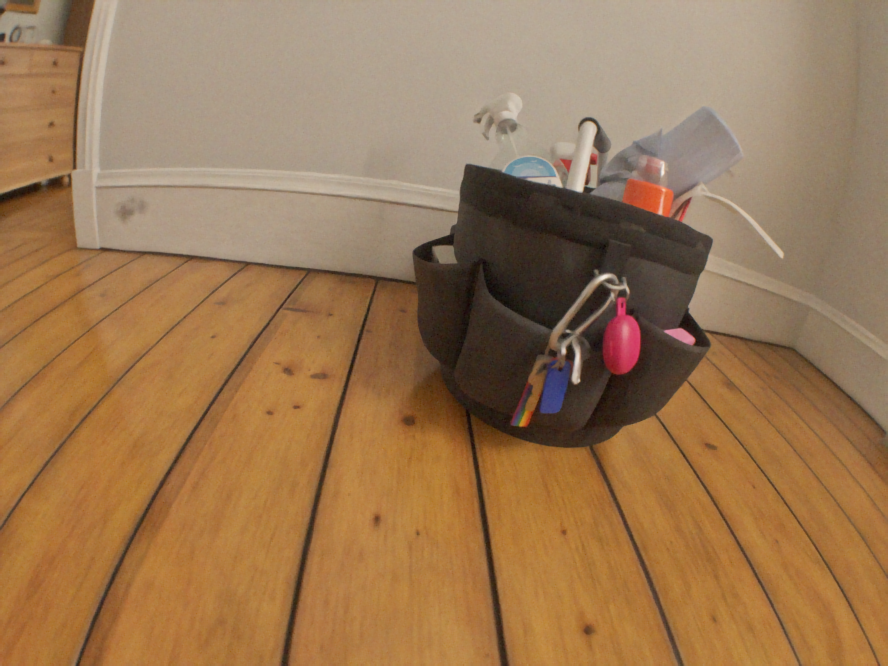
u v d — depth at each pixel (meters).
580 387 0.322
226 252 0.730
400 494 0.318
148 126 0.604
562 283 0.325
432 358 0.537
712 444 0.437
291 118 0.639
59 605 0.120
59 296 0.470
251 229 0.713
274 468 0.313
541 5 0.551
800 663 0.130
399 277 0.775
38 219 0.873
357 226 0.724
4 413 0.229
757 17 0.500
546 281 0.332
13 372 0.284
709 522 0.309
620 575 0.257
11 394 0.255
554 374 0.316
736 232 0.766
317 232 0.725
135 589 0.166
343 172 0.696
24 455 0.206
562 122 0.663
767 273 0.819
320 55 0.586
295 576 0.225
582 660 0.187
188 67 0.560
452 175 0.709
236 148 0.655
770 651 0.155
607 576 0.256
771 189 0.711
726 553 0.269
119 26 0.473
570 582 0.252
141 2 0.458
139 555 0.192
